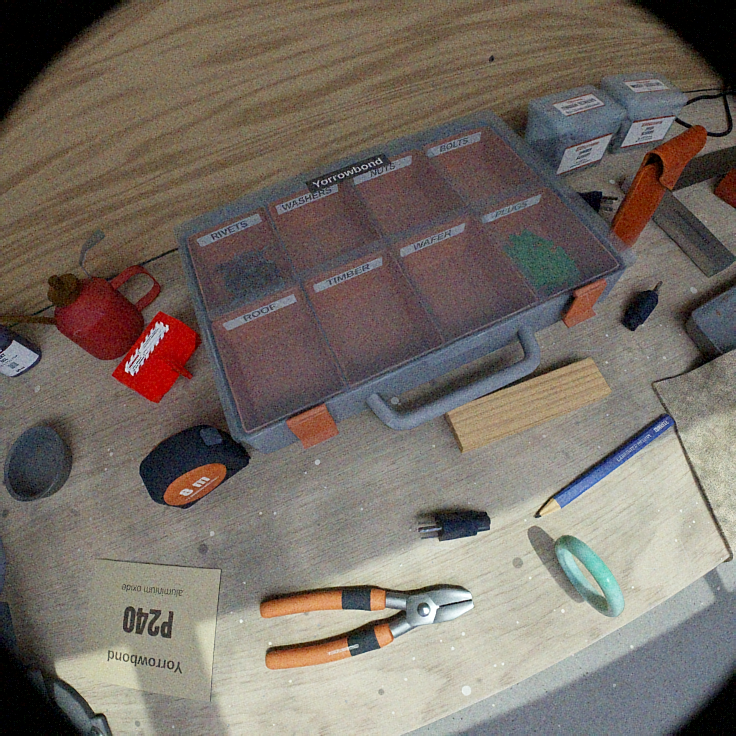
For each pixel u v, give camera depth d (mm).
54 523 388
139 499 393
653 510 350
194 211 487
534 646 316
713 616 1015
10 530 388
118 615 347
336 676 319
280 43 360
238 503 384
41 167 358
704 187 502
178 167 430
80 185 395
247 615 343
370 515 370
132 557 370
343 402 365
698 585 1057
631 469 366
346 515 372
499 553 348
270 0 321
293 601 333
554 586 333
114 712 312
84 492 400
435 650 322
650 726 916
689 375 392
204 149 425
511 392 387
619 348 417
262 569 359
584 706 968
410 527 363
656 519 346
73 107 326
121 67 318
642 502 353
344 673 320
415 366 365
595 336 424
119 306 430
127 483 401
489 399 386
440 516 349
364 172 445
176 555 368
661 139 525
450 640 324
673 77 561
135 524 383
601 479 361
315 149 481
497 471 377
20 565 372
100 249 473
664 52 509
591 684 989
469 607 321
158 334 414
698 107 581
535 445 384
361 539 363
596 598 308
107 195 420
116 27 283
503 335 393
